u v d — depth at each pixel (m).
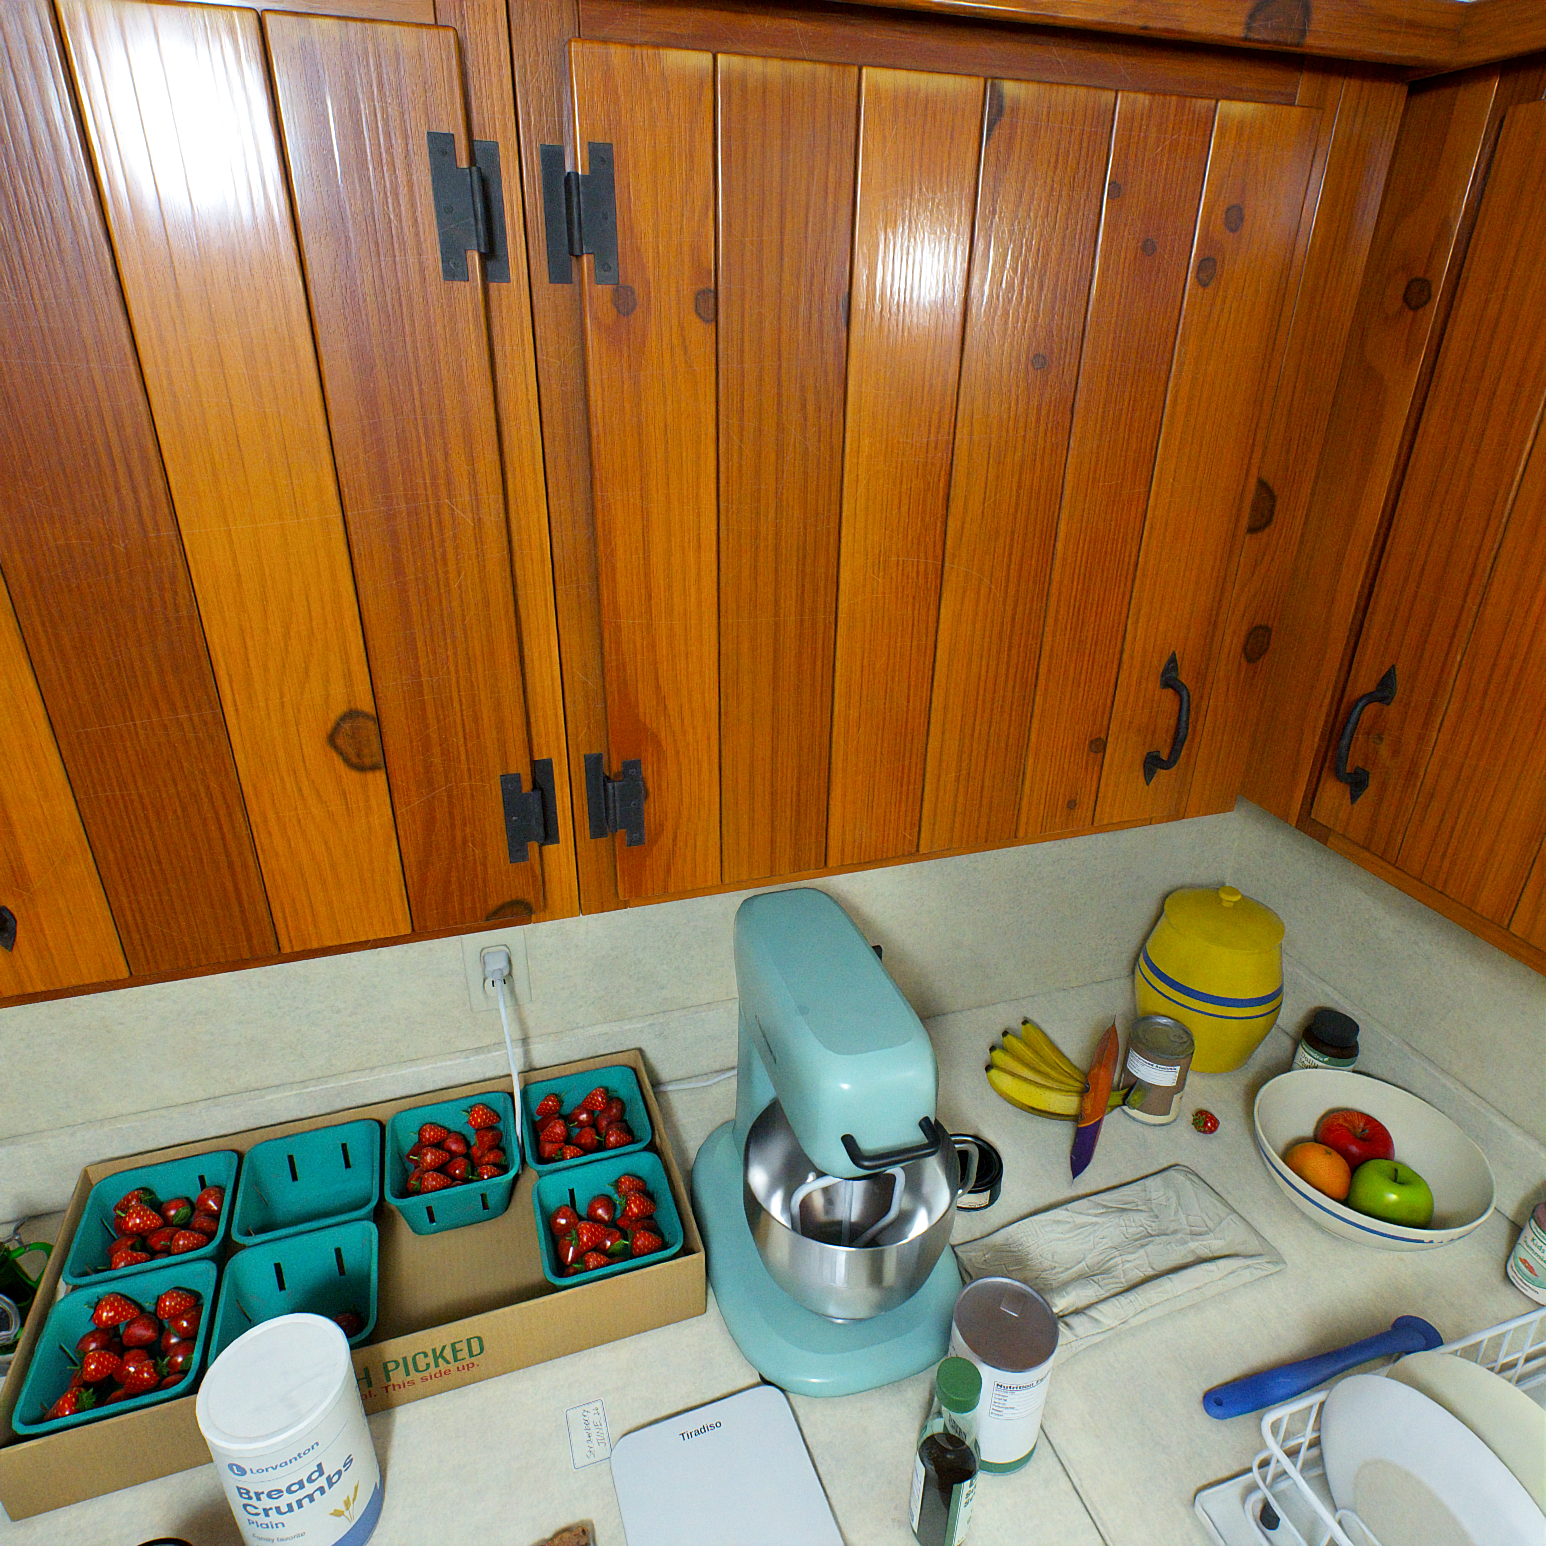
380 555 0.614
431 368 0.581
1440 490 0.746
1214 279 0.712
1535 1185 1.054
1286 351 0.777
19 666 0.578
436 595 0.634
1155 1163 1.154
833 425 0.670
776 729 0.753
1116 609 0.805
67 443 0.541
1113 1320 0.950
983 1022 1.379
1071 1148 1.173
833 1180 0.912
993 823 0.857
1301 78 0.691
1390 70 0.708
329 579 0.611
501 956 1.112
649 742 0.724
